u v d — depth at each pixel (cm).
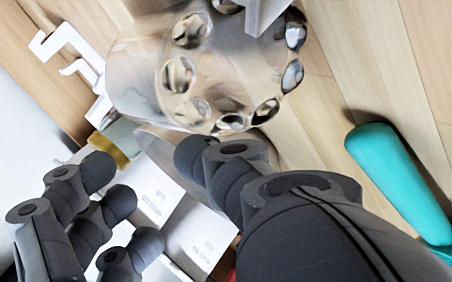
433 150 25.0
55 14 53.6
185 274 65.4
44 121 74.2
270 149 37.6
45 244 12.1
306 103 29.5
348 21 21.5
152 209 61.6
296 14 23.4
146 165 59.5
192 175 15.2
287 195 9.7
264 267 7.6
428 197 25.8
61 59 68.5
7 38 64.1
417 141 25.3
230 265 105.3
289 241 7.5
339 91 26.2
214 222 68.5
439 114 22.5
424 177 27.6
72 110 72.9
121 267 17.6
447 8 17.8
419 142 25.2
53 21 56.7
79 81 71.2
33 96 69.2
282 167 41.2
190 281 66.1
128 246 18.3
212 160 13.4
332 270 6.7
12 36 64.3
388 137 24.8
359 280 6.4
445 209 29.0
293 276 7.0
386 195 26.6
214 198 13.4
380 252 6.7
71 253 12.2
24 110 72.0
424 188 25.7
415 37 19.8
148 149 47.9
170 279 103.1
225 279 106.8
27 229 13.6
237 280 8.5
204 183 14.6
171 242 67.5
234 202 11.8
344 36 22.4
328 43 23.6
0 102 69.9
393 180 25.6
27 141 74.5
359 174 32.6
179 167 16.0
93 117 63.8
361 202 9.6
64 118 72.9
